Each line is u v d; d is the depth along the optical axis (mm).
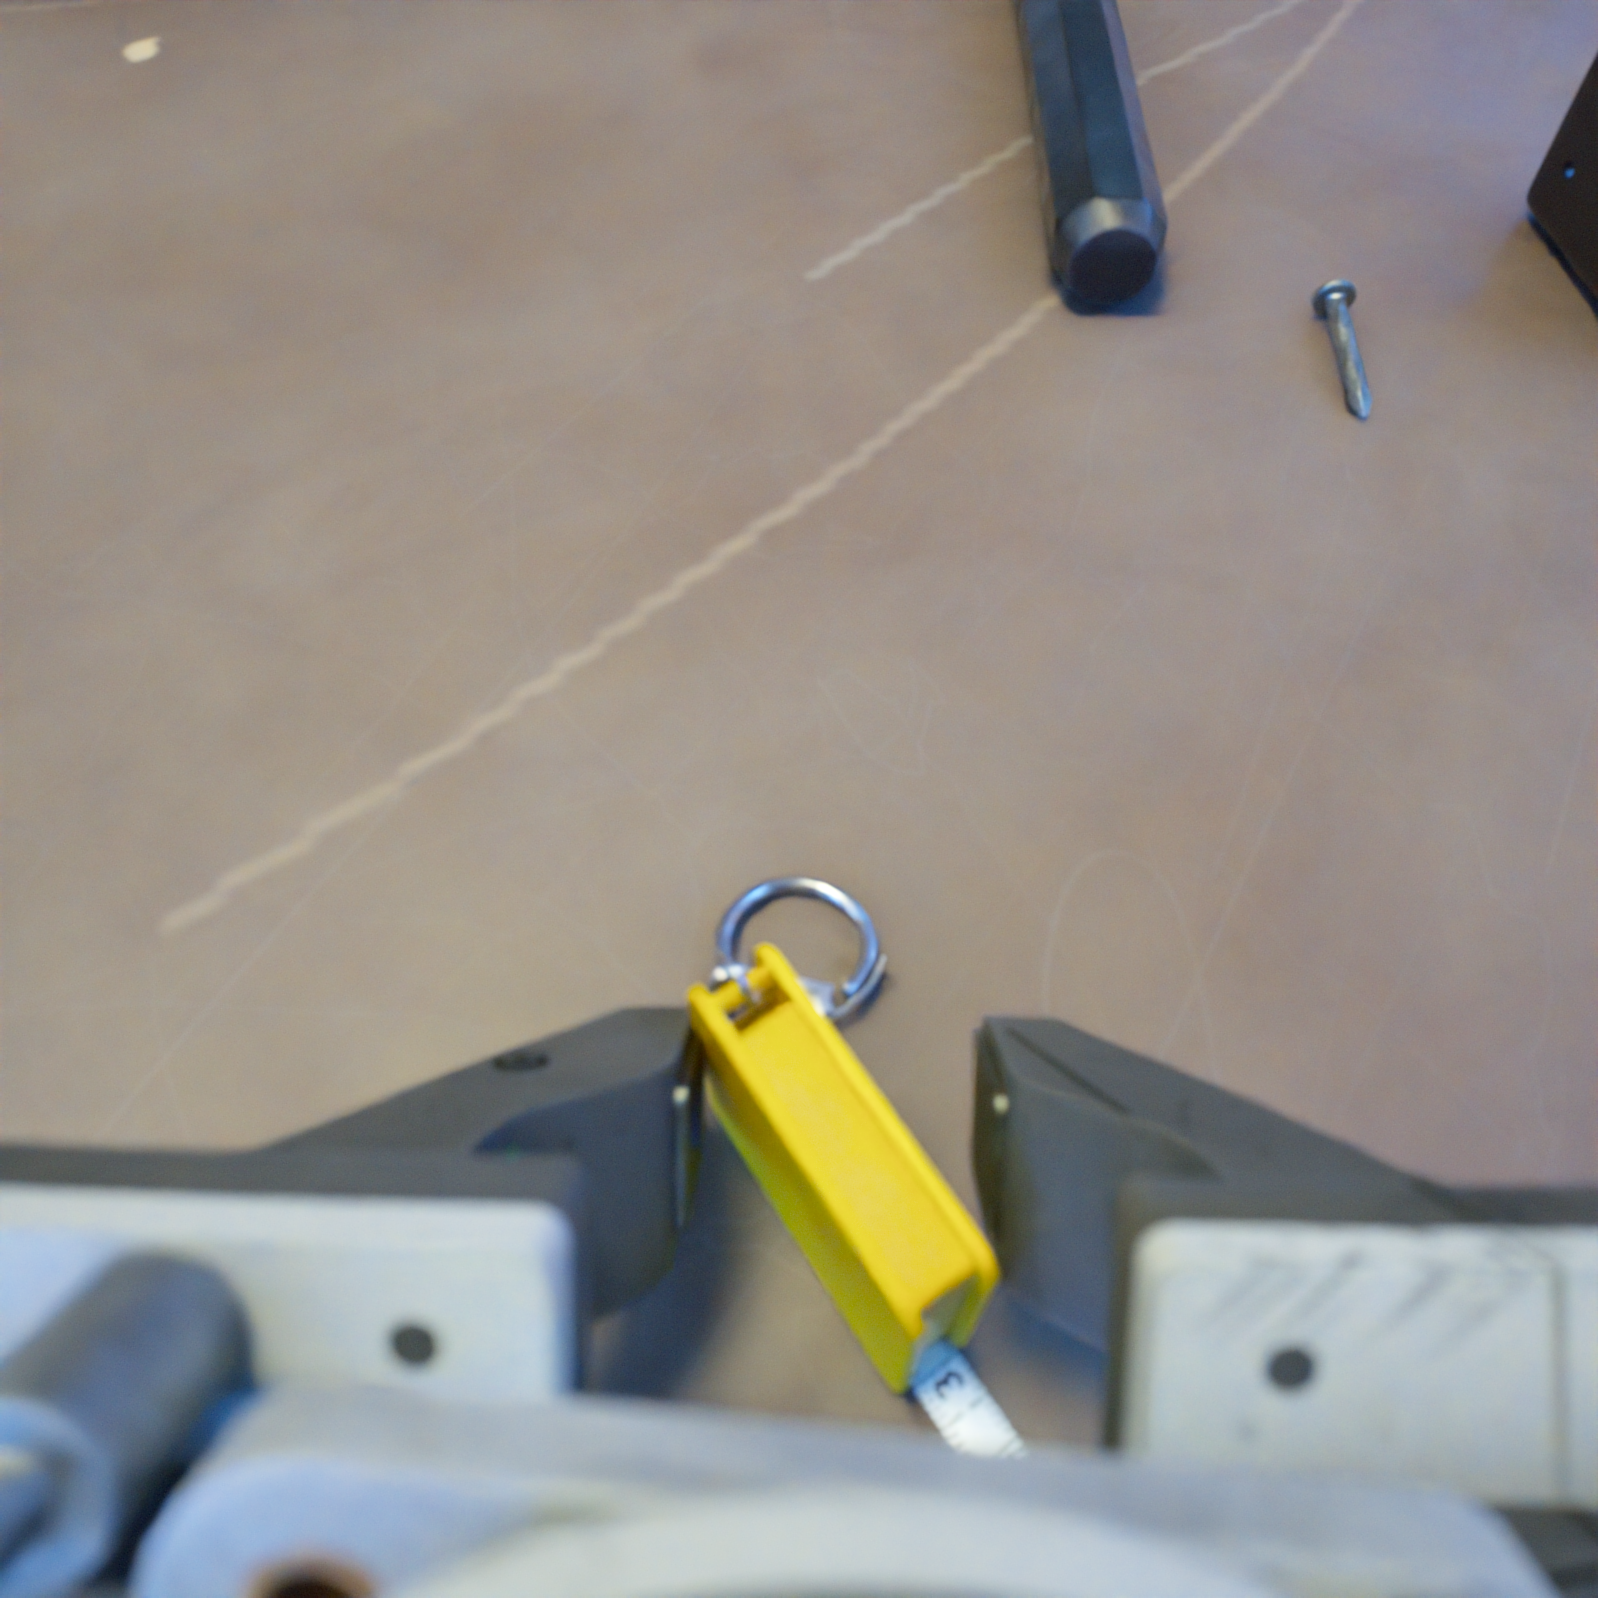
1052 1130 114
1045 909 174
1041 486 220
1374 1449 64
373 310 246
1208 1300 63
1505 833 181
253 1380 64
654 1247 119
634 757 188
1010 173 274
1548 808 184
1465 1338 63
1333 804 184
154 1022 165
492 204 266
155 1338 57
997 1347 143
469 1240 63
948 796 184
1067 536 214
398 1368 64
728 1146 156
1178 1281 63
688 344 241
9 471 221
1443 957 171
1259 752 189
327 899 175
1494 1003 167
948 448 226
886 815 183
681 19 310
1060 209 239
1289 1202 70
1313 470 223
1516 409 232
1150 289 251
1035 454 225
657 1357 143
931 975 169
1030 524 215
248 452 224
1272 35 308
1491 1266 63
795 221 263
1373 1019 166
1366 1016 166
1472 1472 64
